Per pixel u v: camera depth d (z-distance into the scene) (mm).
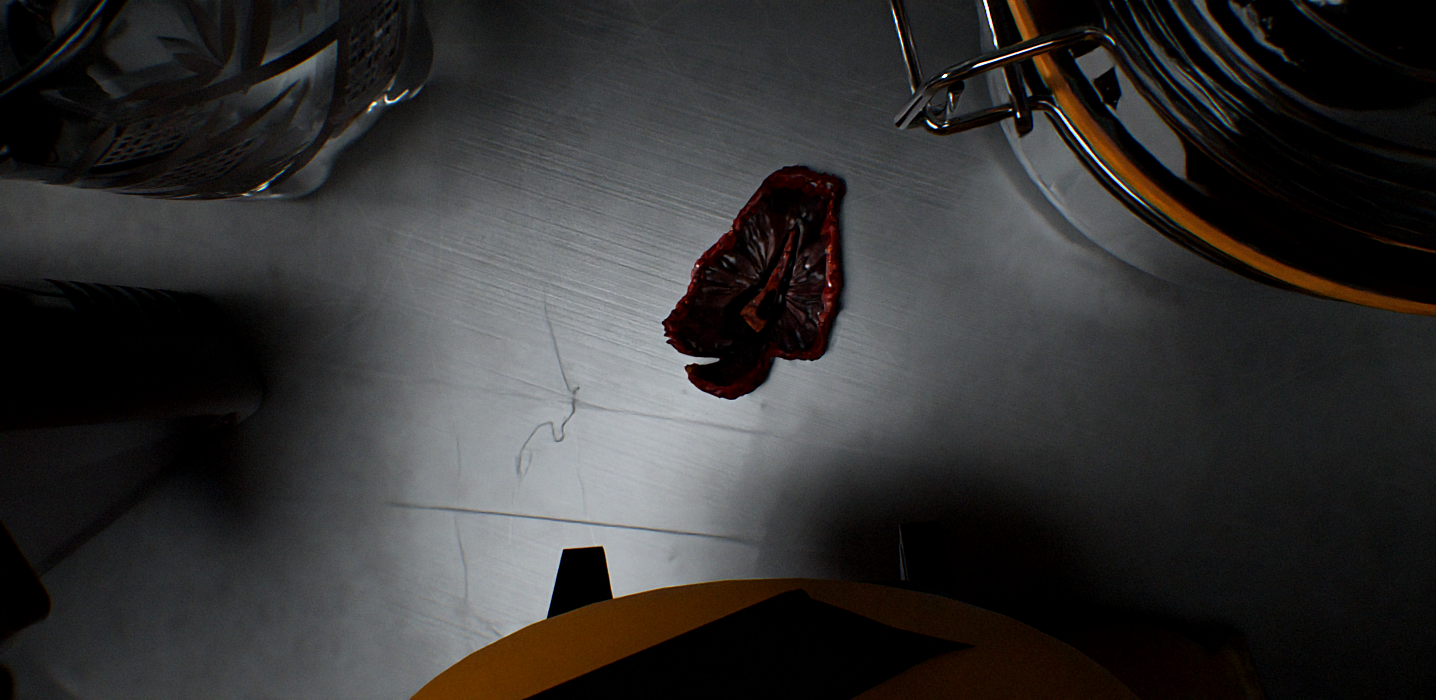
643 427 219
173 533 229
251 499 228
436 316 223
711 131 218
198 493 229
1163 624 207
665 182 219
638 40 219
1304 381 205
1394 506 203
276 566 227
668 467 218
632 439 219
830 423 215
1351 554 204
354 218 226
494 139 222
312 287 226
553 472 221
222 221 229
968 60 126
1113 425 209
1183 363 207
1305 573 205
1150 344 208
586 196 220
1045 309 210
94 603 231
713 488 217
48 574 232
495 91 223
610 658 97
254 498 227
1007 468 211
